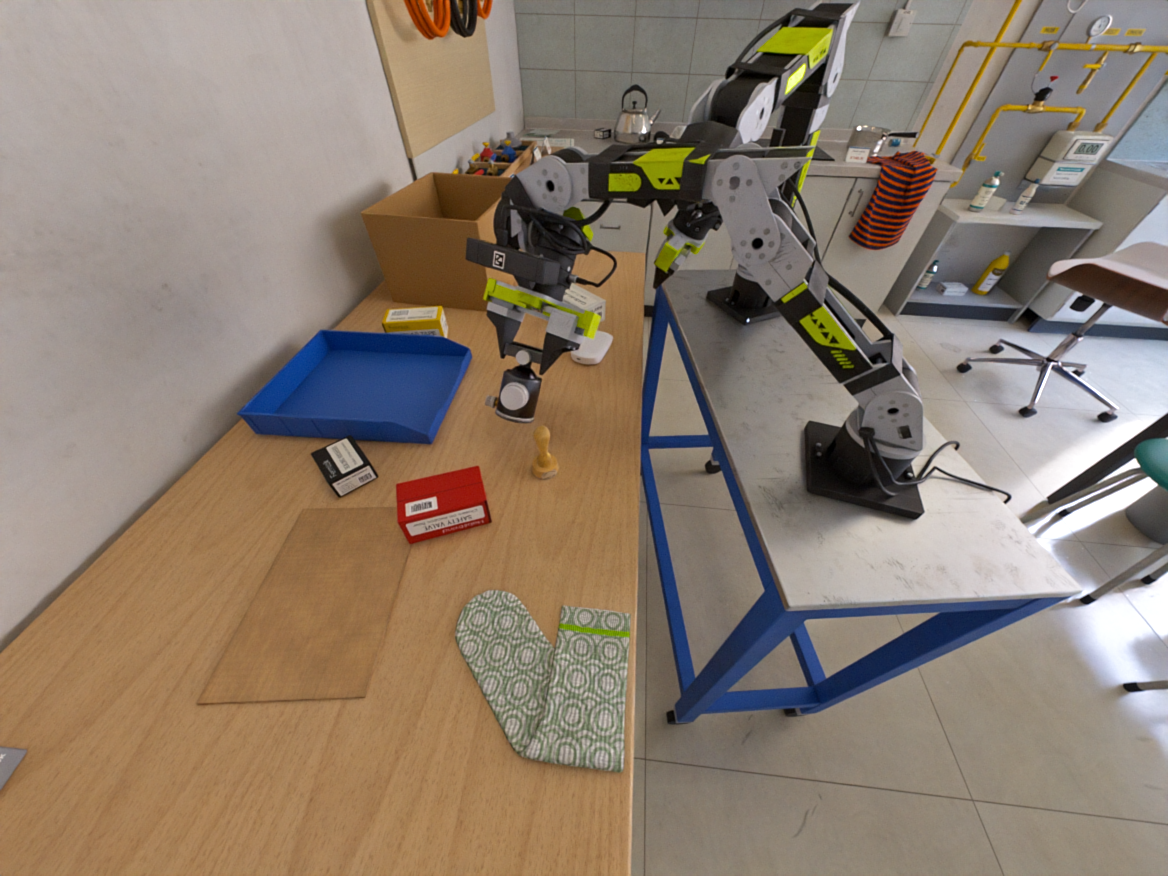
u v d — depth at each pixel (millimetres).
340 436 661
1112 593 1344
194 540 537
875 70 2007
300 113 793
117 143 519
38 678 424
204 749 385
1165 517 1438
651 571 1368
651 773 1001
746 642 575
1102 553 1446
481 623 466
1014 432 1873
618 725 399
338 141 898
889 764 1022
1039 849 920
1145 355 2340
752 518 543
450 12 1194
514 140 1732
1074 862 907
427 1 1092
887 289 2218
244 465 627
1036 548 509
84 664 433
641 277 1110
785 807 962
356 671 430
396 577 502
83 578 498
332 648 445
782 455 611
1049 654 1209
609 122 2253
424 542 541
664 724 1071
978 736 1065
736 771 1007
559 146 1973
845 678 842
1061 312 2342
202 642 451
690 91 2131
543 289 534
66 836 343
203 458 635
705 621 1257
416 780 373
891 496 536
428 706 413
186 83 591
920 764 1023
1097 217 2176
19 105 435
